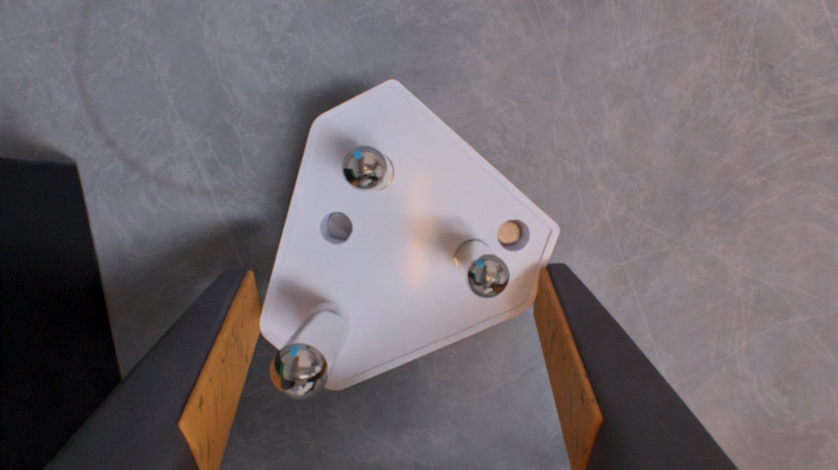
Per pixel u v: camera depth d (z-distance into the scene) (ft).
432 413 0.446
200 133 0.423
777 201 0.431
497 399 0.445
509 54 0.419
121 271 0.433
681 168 0.428
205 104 0.421
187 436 0.237
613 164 0.427
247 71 0.419
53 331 0.366
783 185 0.430
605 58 0.420
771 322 0.441
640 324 0.440
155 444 0.219
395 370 0.442
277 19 0.415
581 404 0.250
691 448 0.214
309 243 0.337
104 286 0.434
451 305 0.341
